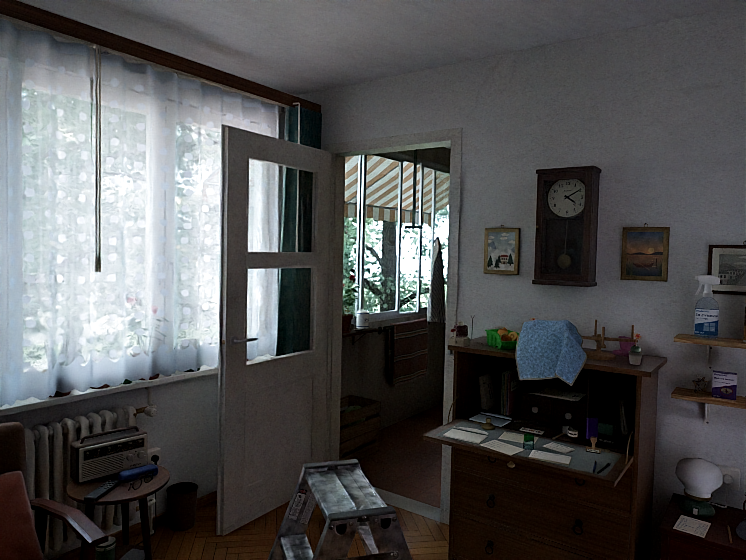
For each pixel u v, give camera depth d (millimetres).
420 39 2757
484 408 2834
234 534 2996
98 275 2601
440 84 3145
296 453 3420
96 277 2595
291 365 3348
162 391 3068
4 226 2232
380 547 1648
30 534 1959
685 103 2435
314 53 2987
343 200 3728
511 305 2923
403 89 3291
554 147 2775
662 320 2505
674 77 2458
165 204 2841
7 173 2433
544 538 2417
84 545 1865
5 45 2379
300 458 3453
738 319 2336
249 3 2397
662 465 2517
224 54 3034
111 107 2589
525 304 2878
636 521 2215
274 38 2788
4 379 2256
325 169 3538
